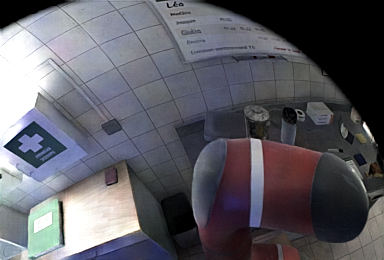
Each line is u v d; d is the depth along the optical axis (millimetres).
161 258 1699
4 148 817
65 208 1400
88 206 1322
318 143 795
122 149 1213
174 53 625
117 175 1283
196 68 709
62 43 493
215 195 222
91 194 1334
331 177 142
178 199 1764
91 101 837
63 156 990
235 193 205
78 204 1360
